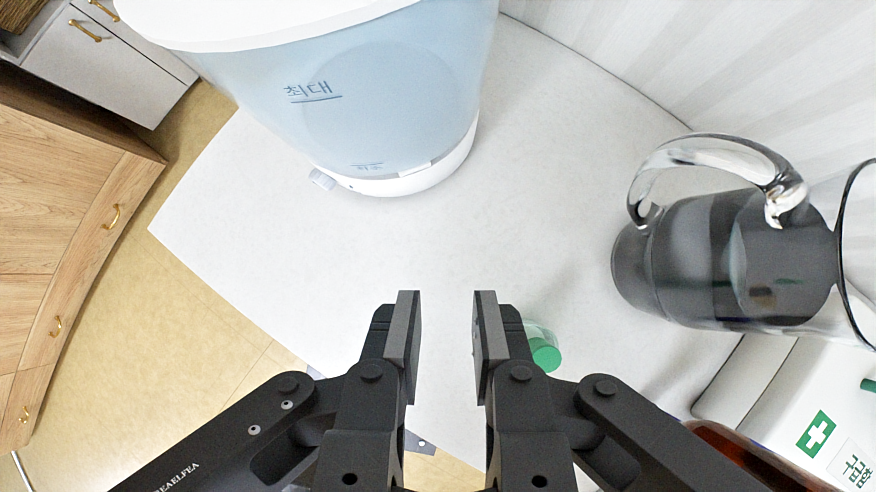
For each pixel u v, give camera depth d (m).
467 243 0.307
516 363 0.080
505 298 0.304
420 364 0.304
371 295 0.308
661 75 0.270
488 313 0.101
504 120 0.310
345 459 0.052
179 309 1.093
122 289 1.106
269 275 0.312
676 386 0.294
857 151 0.176
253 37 0.075
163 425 1.079
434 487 1.037
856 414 0.188
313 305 0.310
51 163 0.653
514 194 0.307
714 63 0.218
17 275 0.717
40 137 0.583
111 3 0.609
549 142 0.308
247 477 0.058
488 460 0.073
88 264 0.975
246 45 0.078
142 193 1.026
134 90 0.880
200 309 1.090
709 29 0.193
